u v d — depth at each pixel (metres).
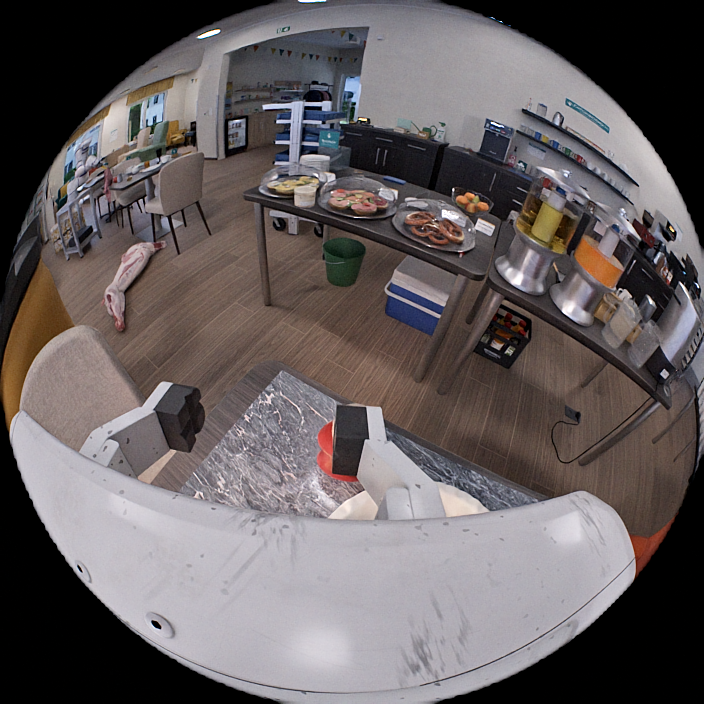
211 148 4.167
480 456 1.275
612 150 1.463
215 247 2.162
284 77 4.516
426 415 1.398
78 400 0.483
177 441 0.079
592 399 1.589
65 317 0.623
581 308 0.811
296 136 1.685
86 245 2.184
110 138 3.933
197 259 2.032
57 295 0.573
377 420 0.086
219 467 0.425
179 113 5.798
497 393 1.536
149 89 3.645
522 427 1.401
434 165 2.578
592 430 1.418
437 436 1.328
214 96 3.219
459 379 1.570
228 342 1.537
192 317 1.625
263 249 1.445
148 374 1.318
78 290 1.673
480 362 1.674
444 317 1.158
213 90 3.109
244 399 0.517
